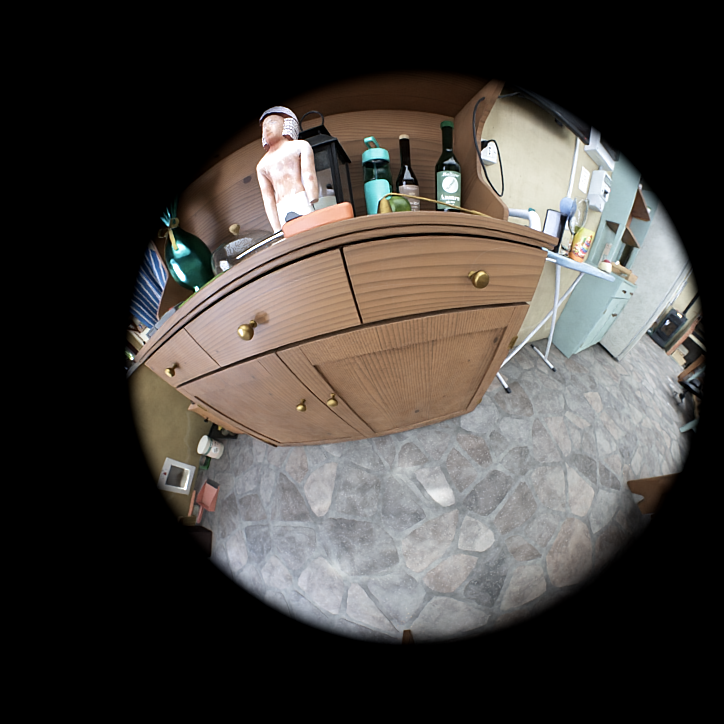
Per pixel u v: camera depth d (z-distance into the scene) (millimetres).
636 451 355
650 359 870
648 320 518
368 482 602
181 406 402
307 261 151
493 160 254
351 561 305
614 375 851
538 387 916
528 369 1041
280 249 120
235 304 140
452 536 403
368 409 482
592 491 356
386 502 534
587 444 553
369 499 540
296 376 290
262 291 150
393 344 297
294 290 170
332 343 256
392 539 404
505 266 223
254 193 184
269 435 503
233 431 602
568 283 816
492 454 666
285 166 86
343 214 141
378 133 179
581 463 492
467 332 324
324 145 109
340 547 349
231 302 135
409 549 369
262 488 473
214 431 637
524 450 645
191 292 205
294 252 133
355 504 517
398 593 205
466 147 206
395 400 477
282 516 395
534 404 833
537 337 1243
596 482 378
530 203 407
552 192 347
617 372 866
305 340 246
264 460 600
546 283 785
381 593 200
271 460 610
